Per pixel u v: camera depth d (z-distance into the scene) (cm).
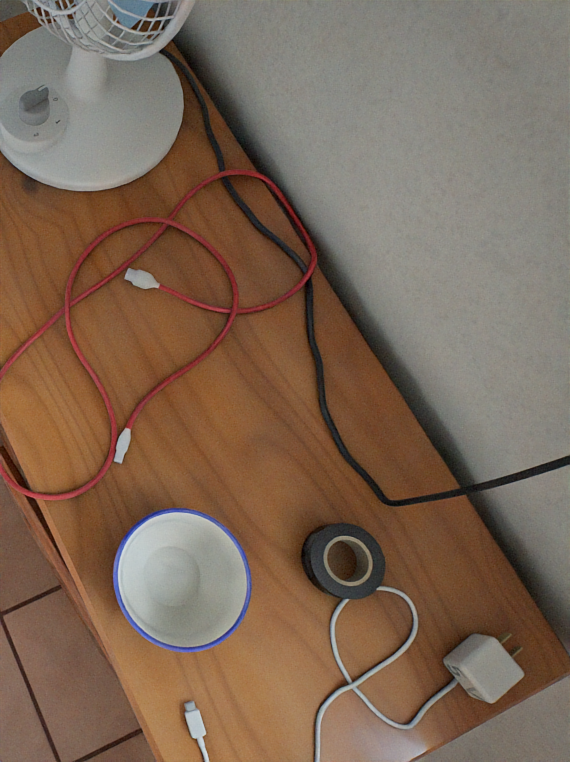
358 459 55.0
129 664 50.6
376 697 49.9
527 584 55.1
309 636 51.1
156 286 58.5
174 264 60.0
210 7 62.4
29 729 130.3
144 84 62.2
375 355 57.8
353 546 52.4
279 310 58.7
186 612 50.6
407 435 55.5
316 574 50.6
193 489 54.3
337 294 62.8
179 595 51.2
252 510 53.8
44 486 54.4
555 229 39.5
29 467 54.9
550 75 36.0
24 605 137.0
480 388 50.6
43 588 137.7
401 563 52.6
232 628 47.0
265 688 50.1
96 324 58.4
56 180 61.0
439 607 51.7
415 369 56.8
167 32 40.5
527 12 35.7
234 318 58.5
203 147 63.4
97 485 54.4
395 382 60.1
